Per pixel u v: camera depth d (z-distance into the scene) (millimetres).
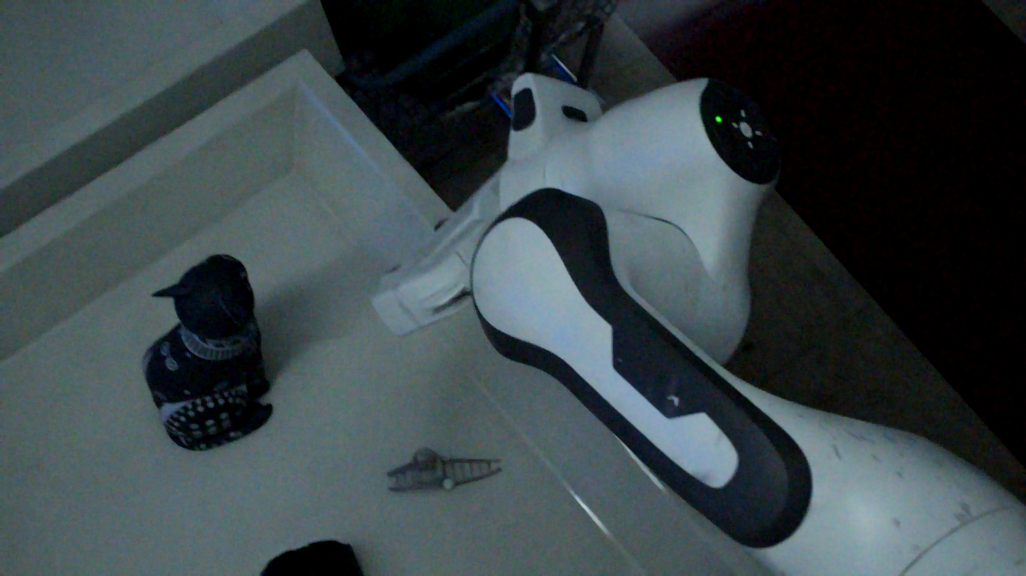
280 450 1298
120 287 1347
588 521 1299
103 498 1265
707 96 797
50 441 1281
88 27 1458
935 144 2496
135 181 1305
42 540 1245
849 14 2591
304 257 1378
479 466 1309
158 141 1324
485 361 1327
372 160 1338
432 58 1678
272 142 1379
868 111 2510
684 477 678
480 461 1301
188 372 1185
